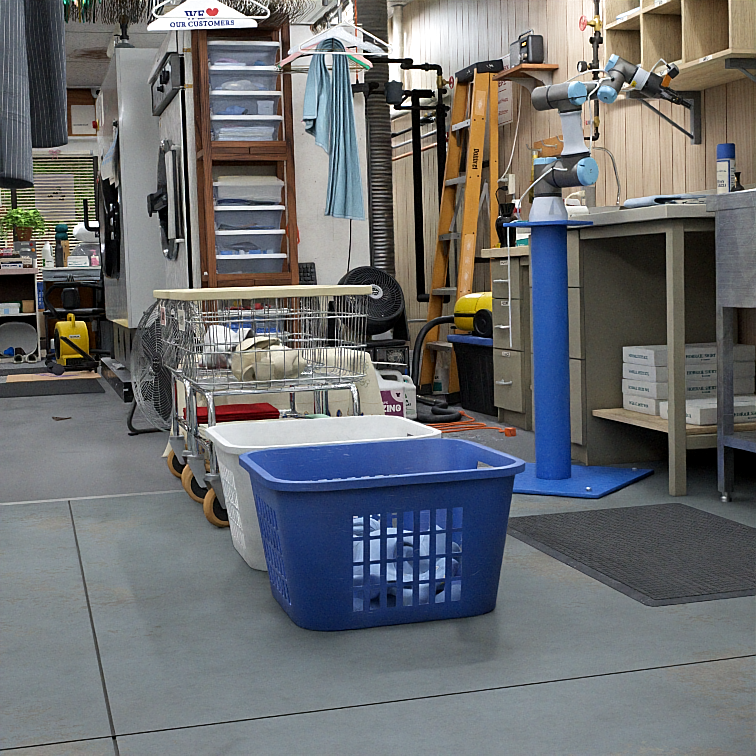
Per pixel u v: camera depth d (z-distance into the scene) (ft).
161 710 6.714
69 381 29.395
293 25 18.914
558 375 13.307
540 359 13.343
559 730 6.242
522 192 21.400
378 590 8.293
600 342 14.480
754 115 14.509
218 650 7.774
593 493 12.509
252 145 19.073
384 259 22.865
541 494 12.759
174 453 14.443
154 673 7.354
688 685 6.847
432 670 7.253
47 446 17.845
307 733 6.311
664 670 7.115
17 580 9.778
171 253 20.962
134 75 23.900
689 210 12.161
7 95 9.920
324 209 20.442
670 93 13.209
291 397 14.778
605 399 14.549
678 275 12.288
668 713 6.428
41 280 44.401
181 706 6.768
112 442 18.070
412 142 24.795
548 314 13.254
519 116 21.347
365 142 20.546
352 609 8.101
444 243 22.950
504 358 18.476
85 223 27.100
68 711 6.739
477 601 8.343
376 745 6.121
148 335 18.499
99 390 26.670
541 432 13.413
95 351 36.171
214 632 8.174
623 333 14.551
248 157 19.070
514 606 8.580
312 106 18.059
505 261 18.219
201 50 18.757
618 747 5.994
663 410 13.408
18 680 7.294
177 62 19.638
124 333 28.928
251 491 9.686
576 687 6.877
